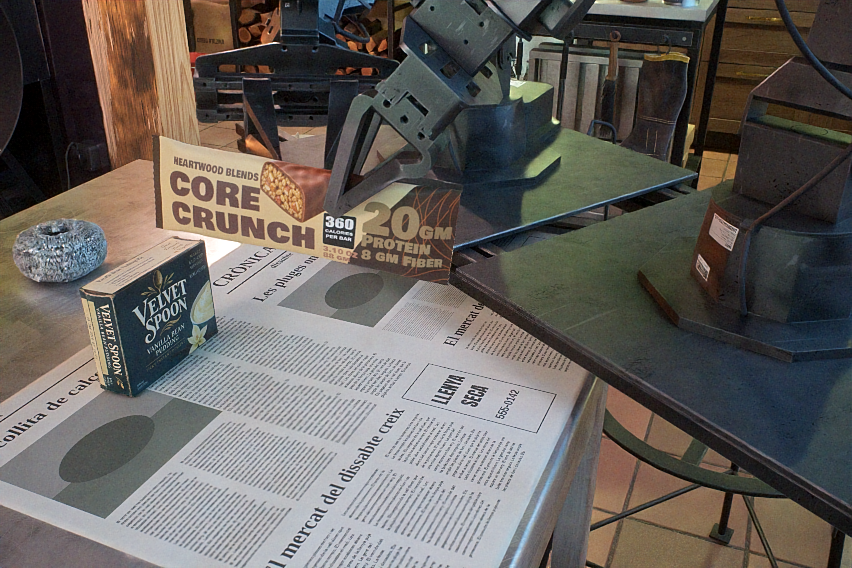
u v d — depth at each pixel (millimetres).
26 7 2752
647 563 1645
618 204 975
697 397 559
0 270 830
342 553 495
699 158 3075
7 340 711
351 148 441
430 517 522
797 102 621
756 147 648
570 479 846
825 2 605
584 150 1026
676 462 1119
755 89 647
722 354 608
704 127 3048
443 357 688
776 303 629
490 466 566
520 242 892
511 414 618
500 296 688
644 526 1736
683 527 1733
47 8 2788
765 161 645
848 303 630
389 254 486
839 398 559
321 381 656
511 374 666
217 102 605
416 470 562
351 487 546
